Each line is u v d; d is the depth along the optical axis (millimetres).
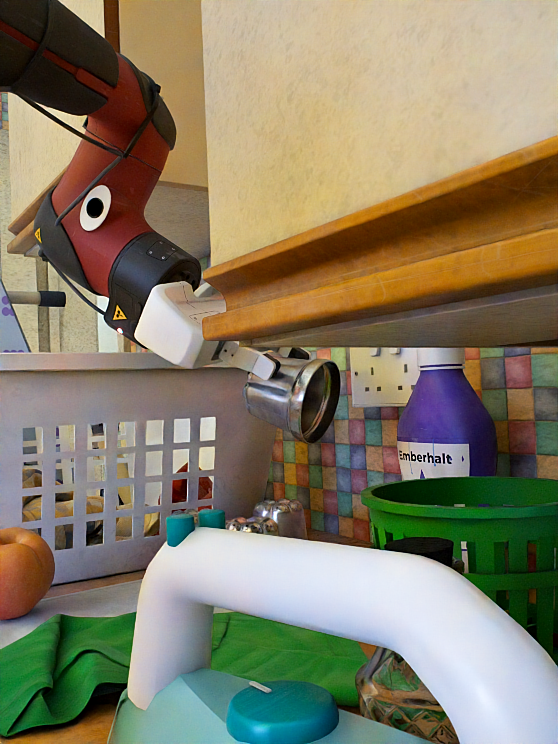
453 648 185
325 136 365
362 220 331
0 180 2277
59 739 415
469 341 524
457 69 289
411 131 312
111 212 686
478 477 596
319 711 251
